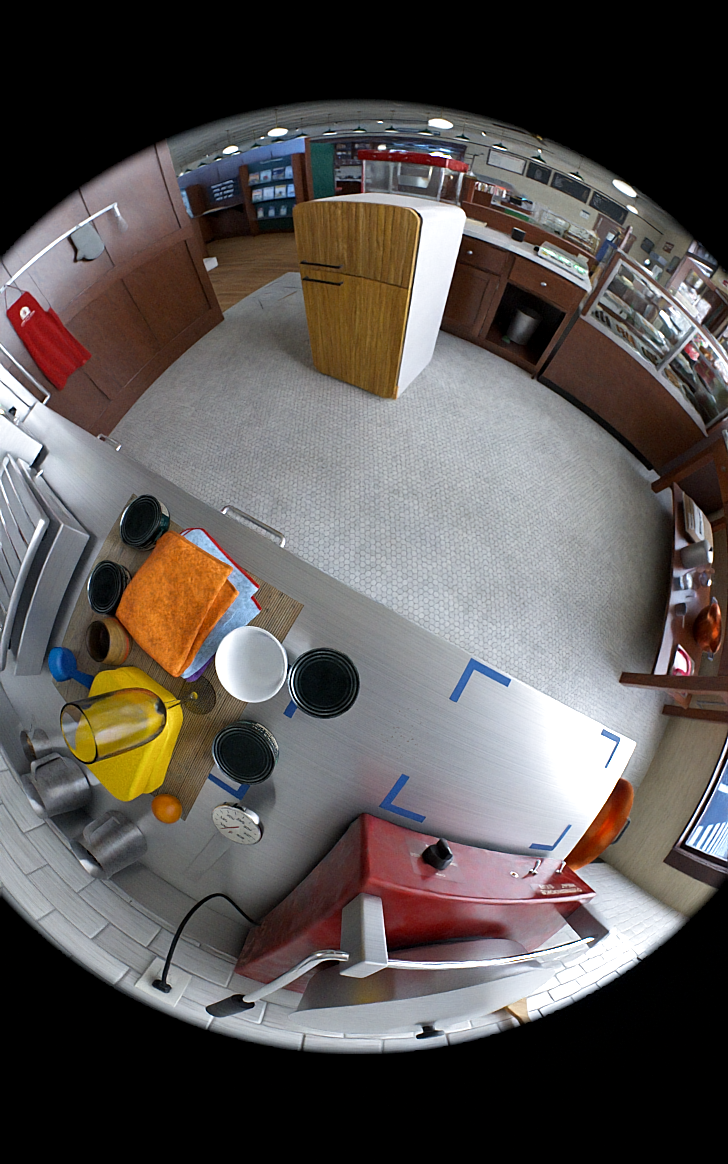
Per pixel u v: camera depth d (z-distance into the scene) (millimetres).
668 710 1072
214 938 182
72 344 751
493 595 1283
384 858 216
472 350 1614
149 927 137
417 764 334
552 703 346
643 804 880
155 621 331
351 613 372
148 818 300
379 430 1447
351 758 336
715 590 1070
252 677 344
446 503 1367
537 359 1469
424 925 155
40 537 276
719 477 705
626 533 1358
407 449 1424
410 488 1380
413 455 1418
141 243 580
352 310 977
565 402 1547
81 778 292
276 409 1479
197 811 311
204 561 351
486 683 354
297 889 259
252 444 1432
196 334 1599
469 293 1193
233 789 322
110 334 977
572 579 1299
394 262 661
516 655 1229
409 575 1299
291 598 374
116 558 384
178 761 326
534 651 1231
